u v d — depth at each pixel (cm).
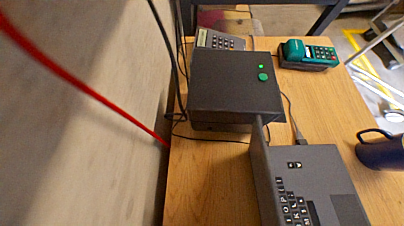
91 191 15.4
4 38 8.6
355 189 30.8
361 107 41.2
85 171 14.6
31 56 8.5
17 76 9.2
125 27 22.1
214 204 31.1
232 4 52.5
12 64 9.0
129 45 23.3
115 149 19.6
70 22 12.9
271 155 33.9
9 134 8.8
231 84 26.7
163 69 43.8
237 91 26.0
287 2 51.8
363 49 92.1
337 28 169.7
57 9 11.7
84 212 14.5
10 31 7.4
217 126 32.8
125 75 22.1
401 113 109.8
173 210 30.7
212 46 45.4
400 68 142.5
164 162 45.2
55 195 11.6
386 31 80.7
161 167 41.9
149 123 32.3
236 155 35.6
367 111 40.6
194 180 33.2
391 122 117.7
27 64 9.7
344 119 39.6
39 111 10.5
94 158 15.8
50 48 11.2
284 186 31.1
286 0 51.2
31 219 10.0
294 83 45.0
